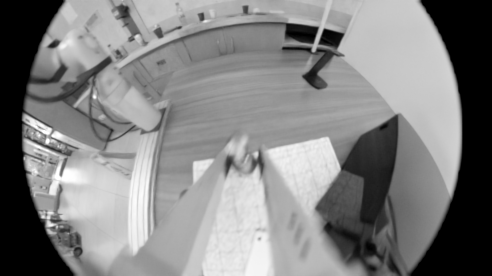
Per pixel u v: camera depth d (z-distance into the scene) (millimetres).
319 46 600
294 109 319
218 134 299
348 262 53
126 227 631
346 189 137
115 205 748
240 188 221
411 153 68
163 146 295
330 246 94
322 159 230
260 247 145
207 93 393
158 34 441
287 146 259
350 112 295
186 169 255
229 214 194
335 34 632
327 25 408
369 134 187
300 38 683
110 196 801
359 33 319
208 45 551
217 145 282
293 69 438
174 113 361
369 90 352
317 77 383
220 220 188
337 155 232
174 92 430
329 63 477
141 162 241
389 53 208
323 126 280
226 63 507
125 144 1213
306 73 386
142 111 235
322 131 272
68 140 587
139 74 583
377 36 227
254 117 316
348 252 63
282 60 488
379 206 58
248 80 410
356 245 63
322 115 299
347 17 442
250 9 665
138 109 221
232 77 431
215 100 368
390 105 287
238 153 51
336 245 88
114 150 1178
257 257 134
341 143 246
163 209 203
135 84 643
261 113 321
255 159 101
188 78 475
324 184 201
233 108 341
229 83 411
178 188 231
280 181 62
